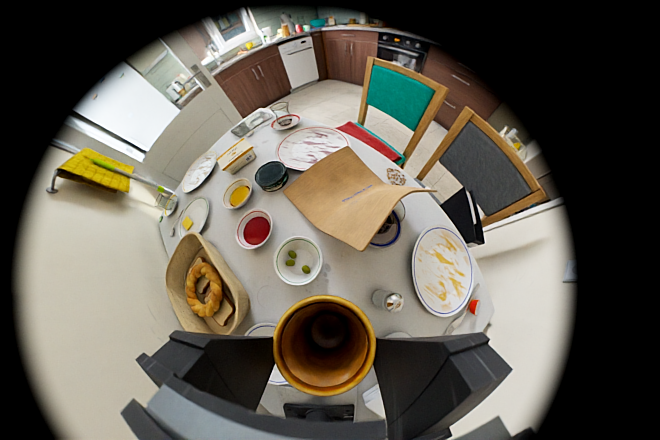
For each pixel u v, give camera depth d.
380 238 0.259
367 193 0.253
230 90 0.626
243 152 0.290
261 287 0.337
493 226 0.288
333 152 0.248
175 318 0.354
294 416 0.293
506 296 0.149
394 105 0.231
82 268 0.121
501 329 0.131
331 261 0.294
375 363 0.090
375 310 0.273
